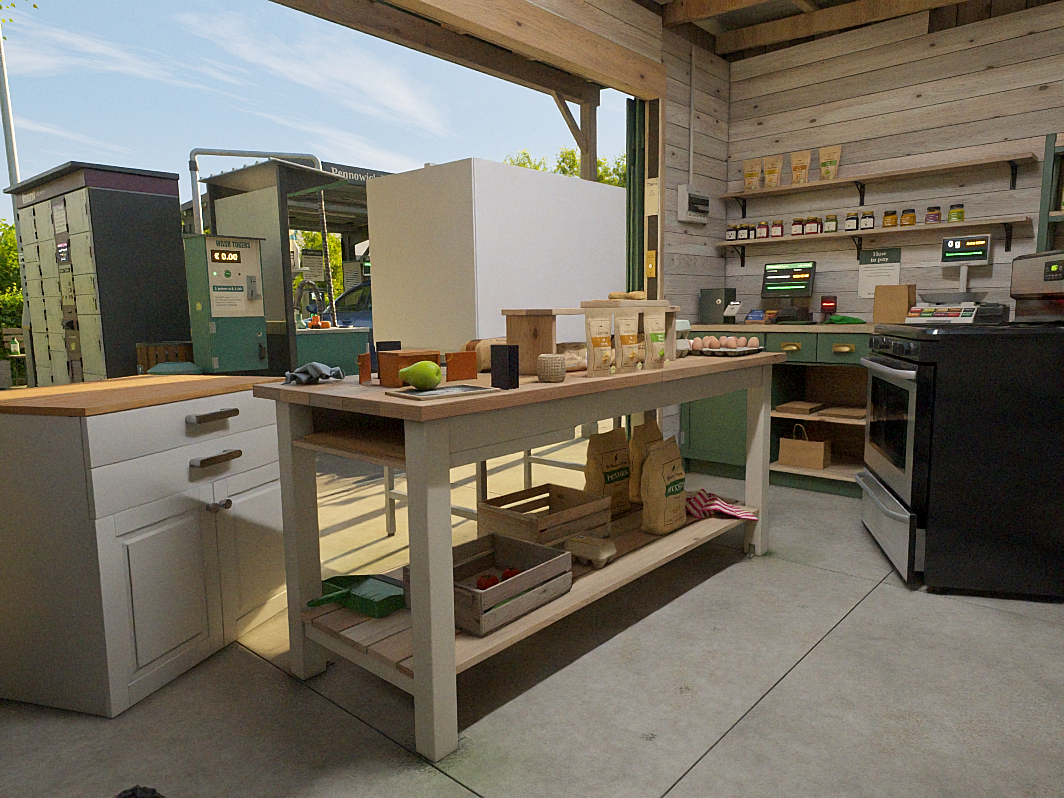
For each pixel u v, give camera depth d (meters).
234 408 2.115
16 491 1.795
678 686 1.891
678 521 2.591
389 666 1.668
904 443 2.534
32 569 1.812
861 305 4.067
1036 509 2.360
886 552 2.765
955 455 2.395
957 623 2.249
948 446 2.397
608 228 3.198
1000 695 1.843
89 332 5.248
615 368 2.040
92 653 1.787
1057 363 2.293
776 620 2.276
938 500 2.425
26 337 7.104
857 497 3.677
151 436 1.878
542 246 2.870
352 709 1.807
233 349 4.659
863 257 4.026
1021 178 3.525
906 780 1.521
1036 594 2.467
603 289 3.204
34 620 1.832
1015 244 3.567
